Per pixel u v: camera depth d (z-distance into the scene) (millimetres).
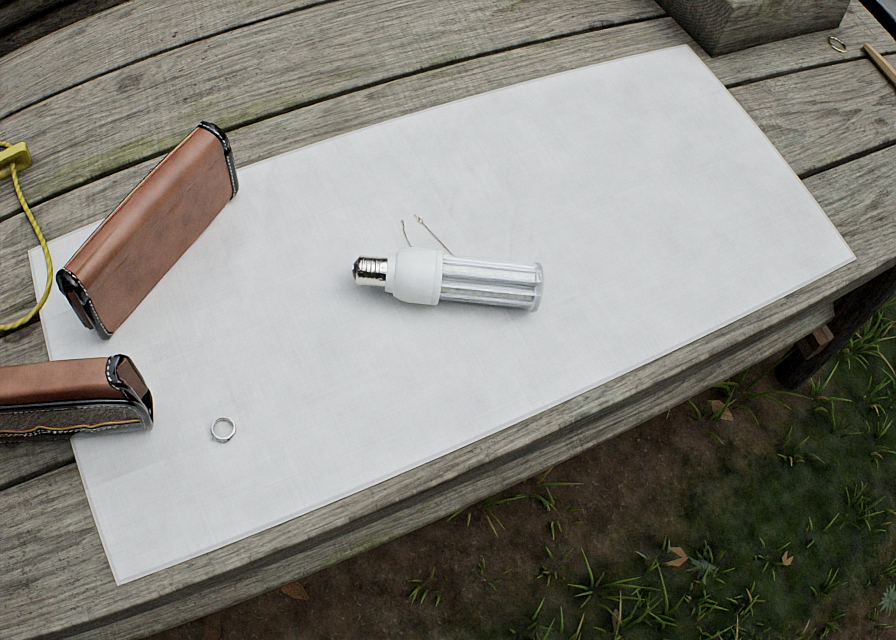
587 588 1294
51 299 648
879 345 1585
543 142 778
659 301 702
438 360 655
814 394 1511
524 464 1121
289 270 683
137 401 551
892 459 1453
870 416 1498
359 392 635
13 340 628
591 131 792
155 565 552
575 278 705
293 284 677
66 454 586
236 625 1212
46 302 646
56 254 670
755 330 699
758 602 1295
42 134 739
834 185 801
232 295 667
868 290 1187
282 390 630
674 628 1267
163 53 804
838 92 884
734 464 1423
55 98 765
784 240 751
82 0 1739
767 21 859
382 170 743
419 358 654
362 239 704
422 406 635
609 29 879
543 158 768
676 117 817
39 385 513
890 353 1578
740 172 789
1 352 621
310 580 1263
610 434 1154
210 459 597
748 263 732
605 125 799
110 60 795
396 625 1241
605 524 1351
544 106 803
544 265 708
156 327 646
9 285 653
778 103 853
